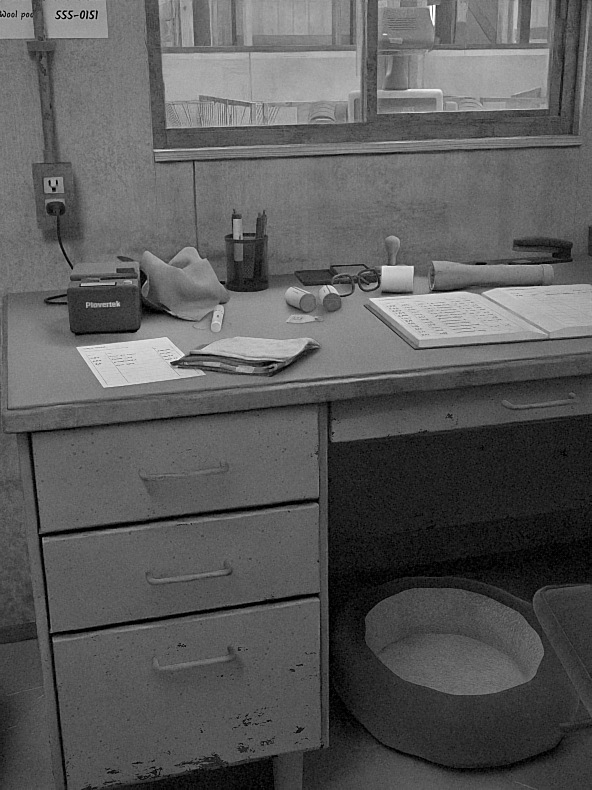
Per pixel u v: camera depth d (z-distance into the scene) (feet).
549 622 4.331
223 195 6.367
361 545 7.422
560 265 6.744
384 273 5.942
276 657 4.830
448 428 4.772
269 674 4.849
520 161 6.841
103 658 4.582
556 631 4.250
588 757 5.697
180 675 4.717
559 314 5.198
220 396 4.308
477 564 7.756
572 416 5.001
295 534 4.655
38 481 4.246
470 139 6.688
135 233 6.291
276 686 4.881
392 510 7.276
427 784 5.503
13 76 5.831
